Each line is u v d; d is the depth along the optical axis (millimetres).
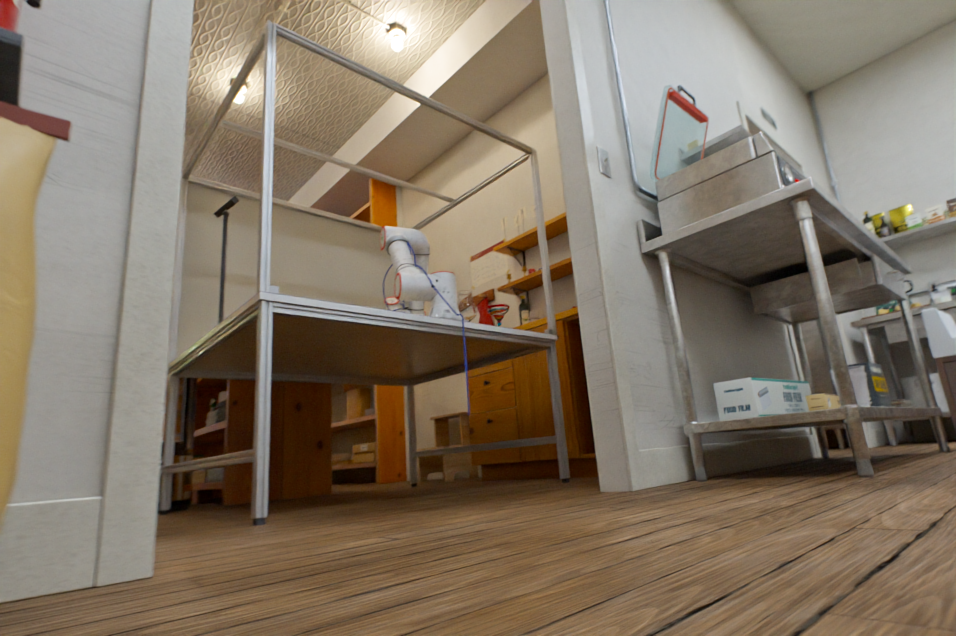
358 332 2139
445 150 4844
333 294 3275
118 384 811
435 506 1675
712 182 1947
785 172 1796
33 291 647
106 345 824
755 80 3870
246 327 1820
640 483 1680
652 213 2221
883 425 4038
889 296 2396
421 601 530
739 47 3784
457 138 4678
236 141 5023
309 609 533
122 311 838
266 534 1250
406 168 5086
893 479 1364
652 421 1840
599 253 1845
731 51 3619
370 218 5060
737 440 2260
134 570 770
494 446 2787
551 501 1527
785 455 2551
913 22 4221
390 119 4540
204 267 2799
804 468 2074
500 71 3911
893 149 4446
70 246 823
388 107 4591
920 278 4215
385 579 647
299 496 3009
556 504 1425
